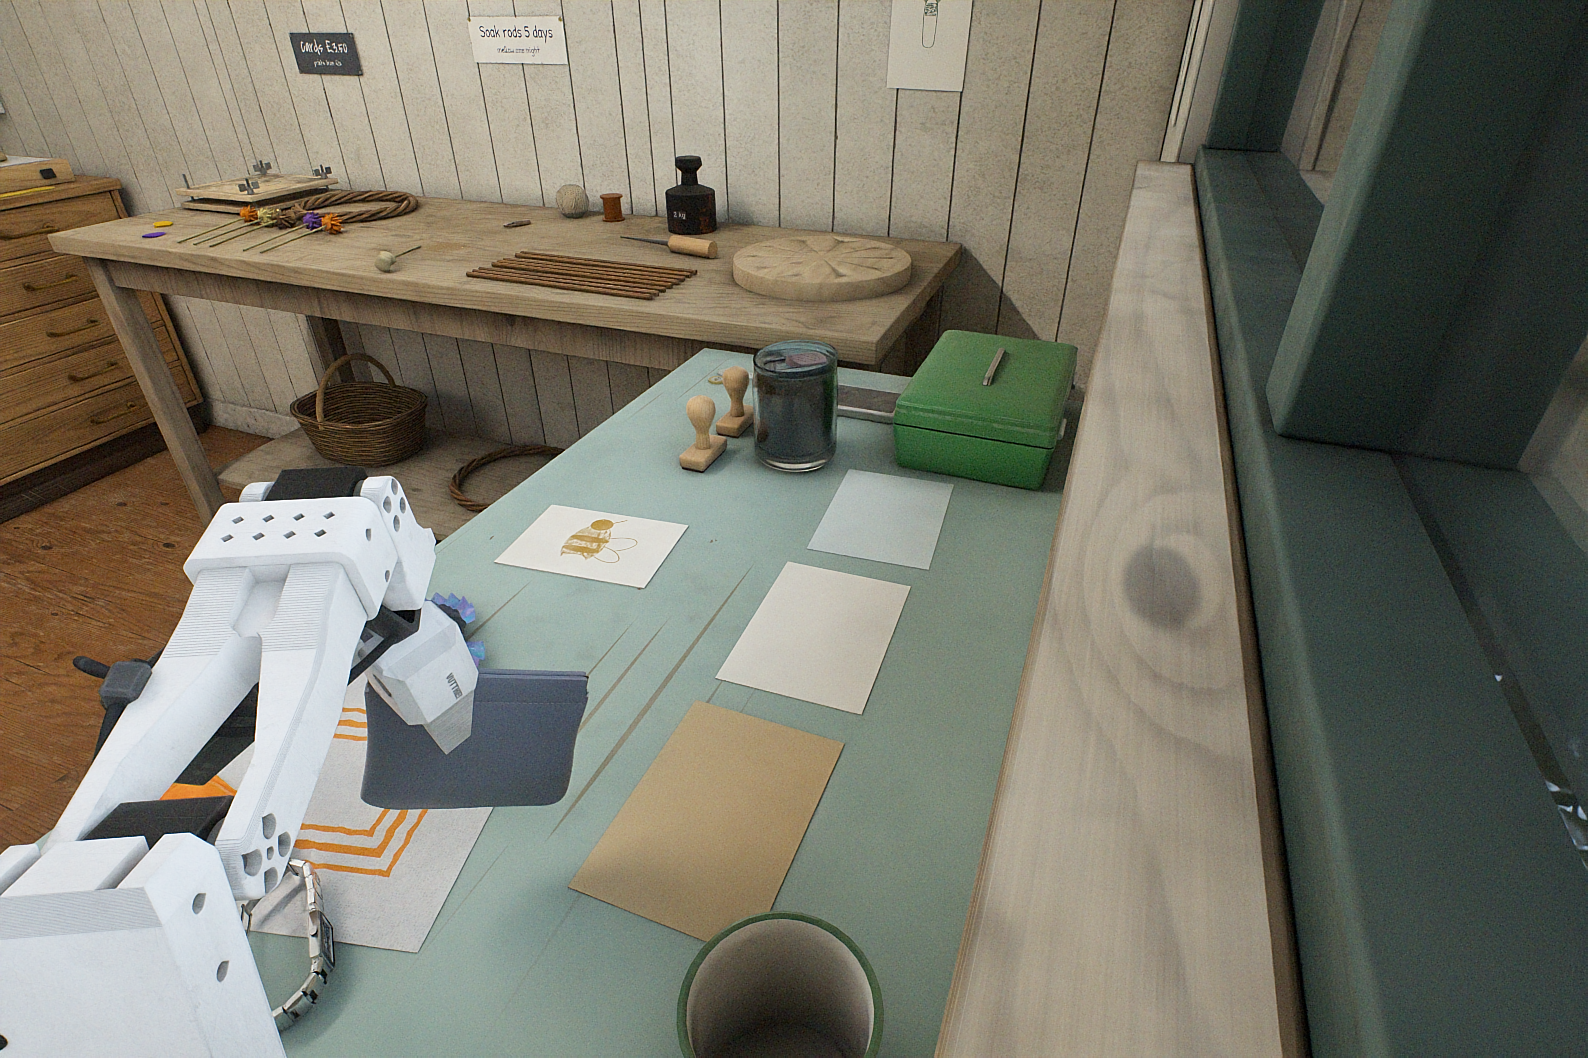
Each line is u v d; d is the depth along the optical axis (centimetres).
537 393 219.2
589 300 127.6
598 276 136.6
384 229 169.0
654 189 177.4
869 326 117.0
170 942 17.4
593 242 158.9
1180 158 84.1
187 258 154.9
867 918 45.4
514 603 69.5
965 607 68.9
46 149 242.4
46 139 240.3
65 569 207.5
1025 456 83.0
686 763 54.7
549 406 219.9
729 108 162.6
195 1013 18.0
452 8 173.3
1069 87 139.6
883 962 43.3
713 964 35.0
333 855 48.7
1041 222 152.0
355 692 60.4
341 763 54.7
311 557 26.7
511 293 131.0
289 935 44.5
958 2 139.1
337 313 153.4
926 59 145.2
